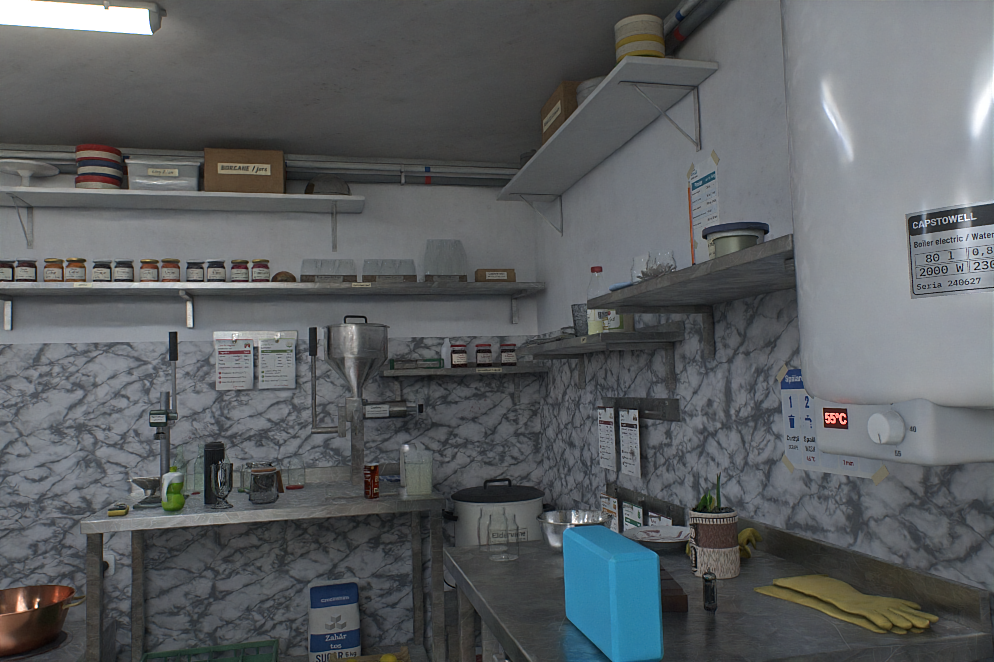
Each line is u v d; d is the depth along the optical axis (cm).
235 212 325.9
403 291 327.1
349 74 249.3
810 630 117.5
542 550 178.9
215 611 313.0
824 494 153.7
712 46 194.6
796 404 162.1
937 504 125.6
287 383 323.4
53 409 304.2
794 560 159.5
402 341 338.5
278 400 324.5
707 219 198.1
